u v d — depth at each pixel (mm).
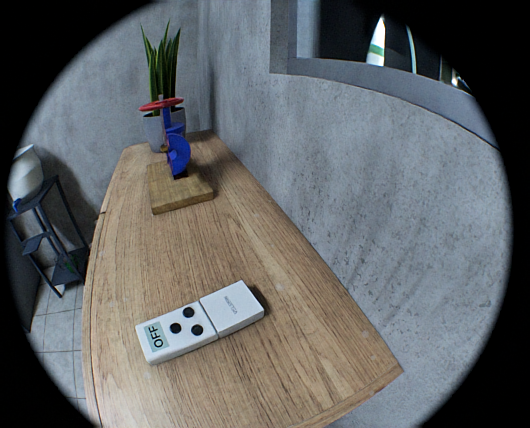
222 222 409
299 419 169
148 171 537
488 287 101
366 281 260
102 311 255
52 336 831
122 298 276
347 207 267
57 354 755
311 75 292
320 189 312
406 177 172
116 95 867
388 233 211
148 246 358
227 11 403
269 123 402
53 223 1090
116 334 232
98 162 1048
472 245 117
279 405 184
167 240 371
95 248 351
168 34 759
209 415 171
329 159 275
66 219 1132
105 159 1060
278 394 194
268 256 348
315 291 299
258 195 479
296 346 239
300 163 343
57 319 932
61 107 726
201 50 784
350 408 173
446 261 145
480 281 109
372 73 191
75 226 1133
